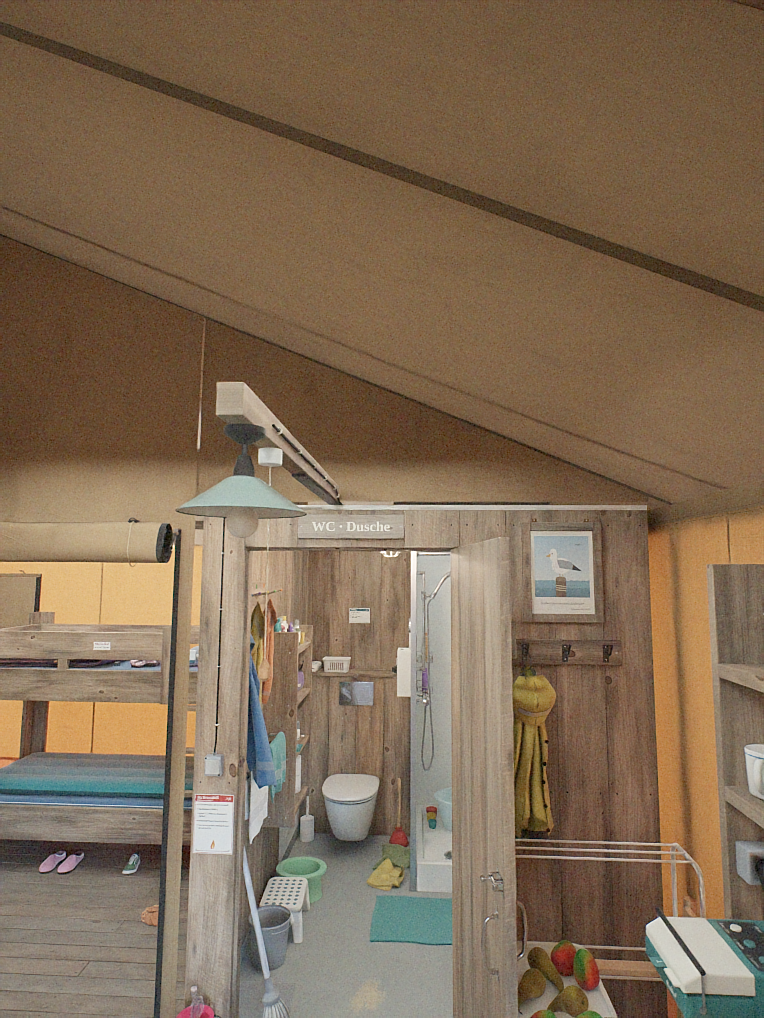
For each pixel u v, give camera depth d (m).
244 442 1.128
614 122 0.733
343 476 2.362
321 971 2.773
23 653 3.793
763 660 1.318
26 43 1.111
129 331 2.467
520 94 0.751
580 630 2.264
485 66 0.729
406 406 2.379
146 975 2.744
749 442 1.451
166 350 2.452
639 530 2.292
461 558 2.049
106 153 1.369
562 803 2.200
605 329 1.222
